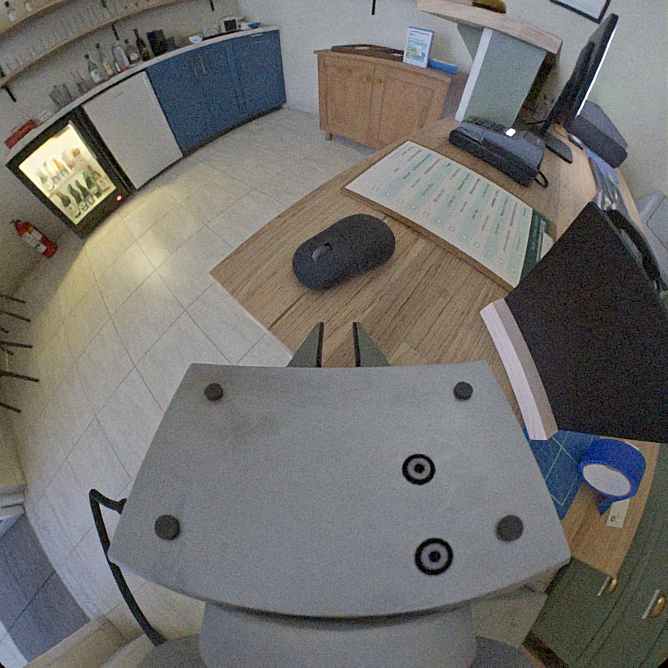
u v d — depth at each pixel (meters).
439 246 0.264
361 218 0.229
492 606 0.137
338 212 0.283
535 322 0.166
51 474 0.632
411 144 0.357
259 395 0.066
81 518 0.569
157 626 0.372
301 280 0.226
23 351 0.913
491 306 0.209
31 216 1.012
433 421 0.057
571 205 0.332
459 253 0.257
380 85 0.987
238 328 1.015
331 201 0.291
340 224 0.225
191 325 1.019
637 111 0.351
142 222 1.319
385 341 0.219
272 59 1.413
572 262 0.106
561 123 0.550
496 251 0.260
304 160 1.512
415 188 0.301
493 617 0.126
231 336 1.000
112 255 1.212
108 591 0.408
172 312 1.044
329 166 1.476
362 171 0.315
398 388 0.068
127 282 1.121
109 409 0.835
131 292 1.093
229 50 1.108
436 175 0.318
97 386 0.875
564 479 0.149
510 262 0.254
